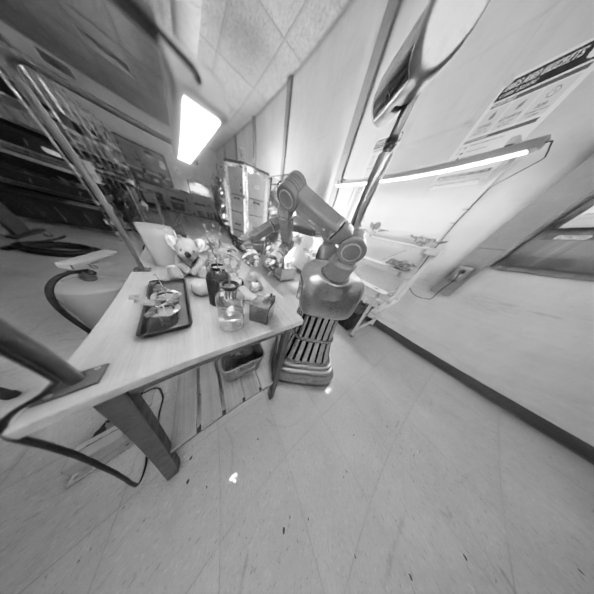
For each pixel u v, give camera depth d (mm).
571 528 960
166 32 171
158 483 719
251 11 2230
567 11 1139
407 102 511
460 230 1341
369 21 1809
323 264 816
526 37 1202
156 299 460
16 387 967
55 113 2780
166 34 163
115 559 631
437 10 412
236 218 3227
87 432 826
